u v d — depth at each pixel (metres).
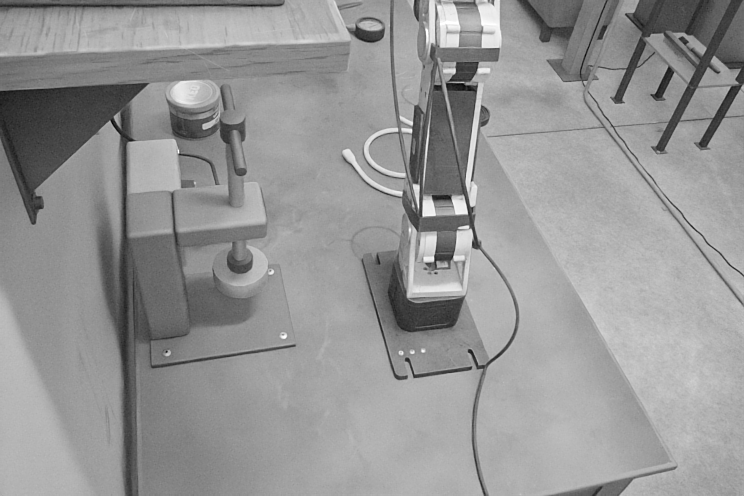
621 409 0.856
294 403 0.816
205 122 1.119
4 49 0.300
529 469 0.787
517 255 1.027
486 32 0.692
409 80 1.331
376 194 1.090
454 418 0.823
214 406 0.802
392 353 0.867
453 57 0.694
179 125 1.119
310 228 1.022
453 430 0.812
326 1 0.360
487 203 1.102
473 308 0.946
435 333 0.896
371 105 1.260
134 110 1.178
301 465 0.763
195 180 1.070
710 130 2.699
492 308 0.950
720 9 2.993
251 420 0.795
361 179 1.112
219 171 1.091
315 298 0.930
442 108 0.758
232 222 0.739
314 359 0.862
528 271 1.006
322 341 0.882
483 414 0.831
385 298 0.929
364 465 0.770
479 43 0.696
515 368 0.883
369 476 0.762
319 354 0.868
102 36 0.315
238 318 0.884
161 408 0.794
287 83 1.282
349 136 1.188
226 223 0.737
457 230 0.801
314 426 0.797
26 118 0.431
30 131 0.439
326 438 0.788
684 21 3.142
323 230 1.022
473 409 0.835
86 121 0.443
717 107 2.987
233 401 0.810
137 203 0.744
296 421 0.800
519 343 0.912
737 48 3.191
